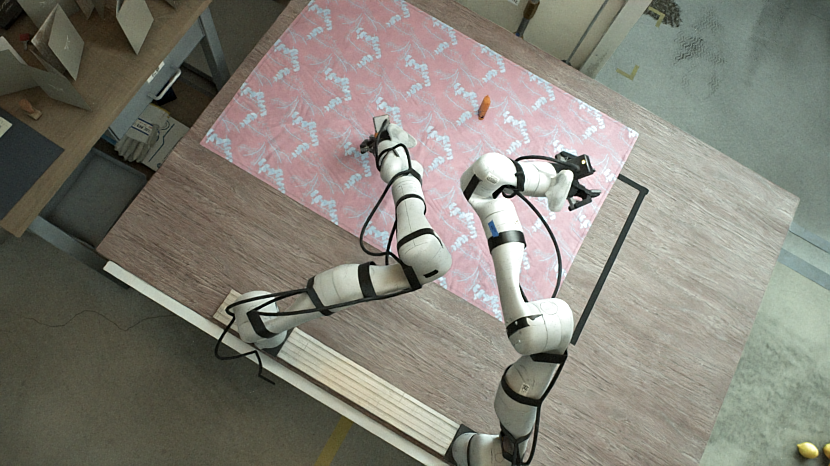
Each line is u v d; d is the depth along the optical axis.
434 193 1.891
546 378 1.178
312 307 1.327
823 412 2.580
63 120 1.614
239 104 1.897
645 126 2.048
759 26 3.117
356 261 1.803
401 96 1.970
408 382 1.724
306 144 1.886
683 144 2.047
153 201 1.781
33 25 1.680
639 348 1.831
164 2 1.747
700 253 1.942
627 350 1.825
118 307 2.362
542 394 1.200
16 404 2.223
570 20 2.234
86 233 2.241
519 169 1.241
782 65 3.065
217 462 2.251
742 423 2.526
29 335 2.295
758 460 2.490
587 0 2.114
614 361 1.811
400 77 1.989
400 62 2.005
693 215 1.977
